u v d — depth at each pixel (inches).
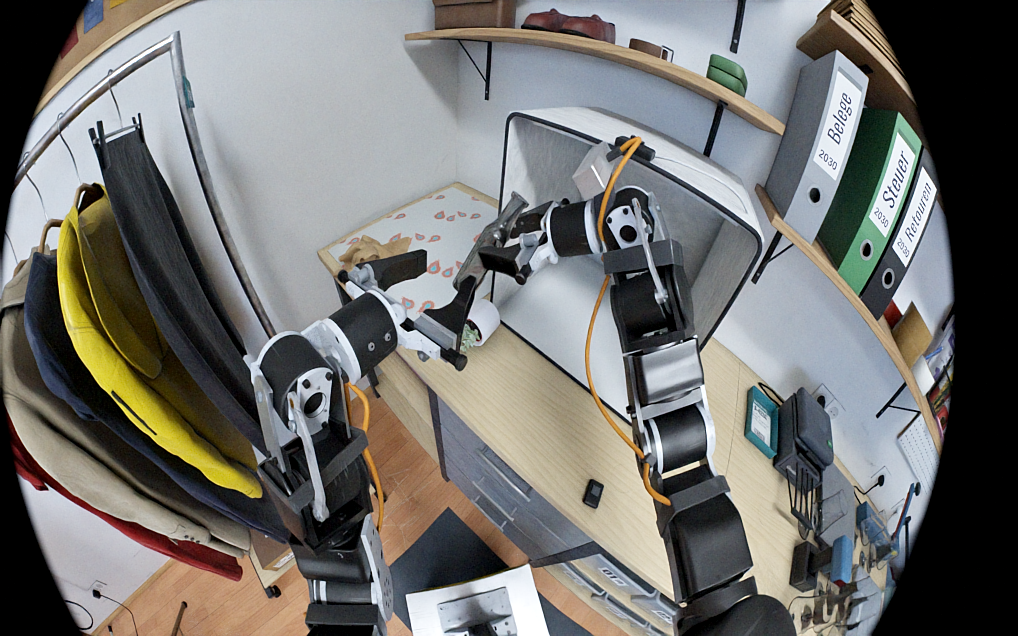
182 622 19.37
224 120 18.56
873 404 10.55
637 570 15.01
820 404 17.52
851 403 13.89
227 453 17.98
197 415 14.97
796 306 19.07
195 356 11.73
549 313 29.87
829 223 10.77
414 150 40.82
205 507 17.98
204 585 27.06
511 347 27.08
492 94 36.56
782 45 9.22
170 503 12.68
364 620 7.20
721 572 4.75
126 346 8.21
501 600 23.78
